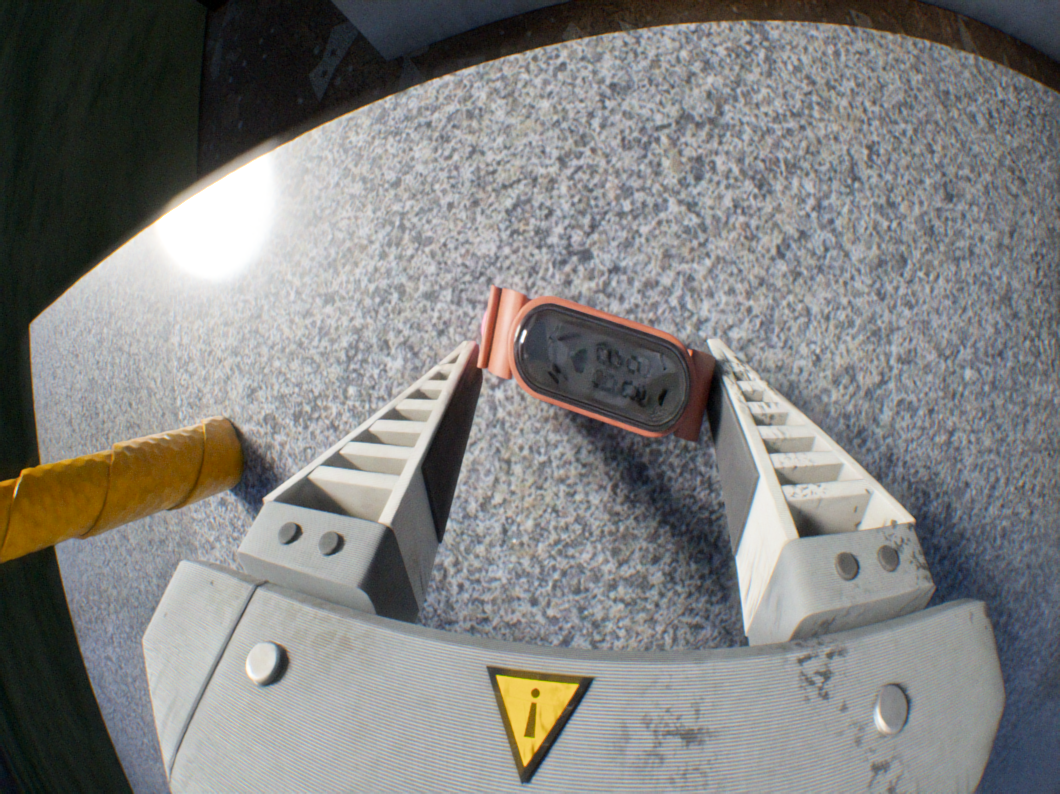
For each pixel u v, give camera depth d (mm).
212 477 173
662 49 127
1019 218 68
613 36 132
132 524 239
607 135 135
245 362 190
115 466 128
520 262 147
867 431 109
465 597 160
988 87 68
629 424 96
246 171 186
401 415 109
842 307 111
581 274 141
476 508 157
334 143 169
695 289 129
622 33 131
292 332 179
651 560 137
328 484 90
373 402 168
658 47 127
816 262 114
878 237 104
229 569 66
